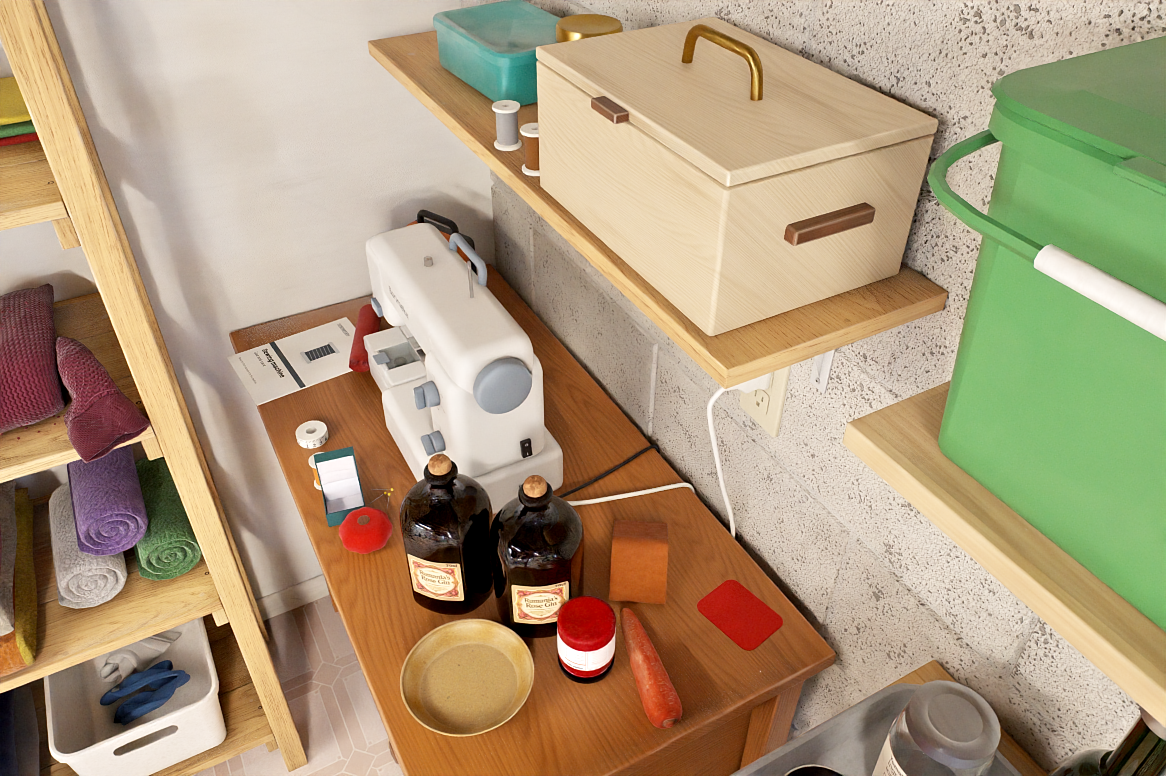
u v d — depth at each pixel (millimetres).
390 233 1251
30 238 1313
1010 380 471
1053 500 474
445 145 1555
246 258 1492
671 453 1313
